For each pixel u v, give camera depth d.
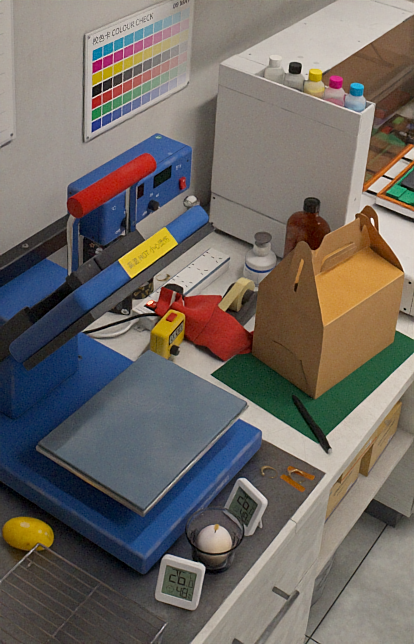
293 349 1.705
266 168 1.986
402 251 1.962
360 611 2.153
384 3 2.358
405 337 1.877
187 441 1.440
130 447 1.417
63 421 1.448
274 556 1.420
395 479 2.315
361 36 2.164
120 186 1.323
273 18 2.240
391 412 2.160
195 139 2.102
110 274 1.280
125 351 1.763
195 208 1.436
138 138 1.913
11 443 1.478
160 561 1.376
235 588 1.351
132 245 1.415
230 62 1.970
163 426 1.461
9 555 1.355
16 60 1.547
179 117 2.020
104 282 1.268
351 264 1.760
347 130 1.853
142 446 1.421
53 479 1.426
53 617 1.277
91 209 1.281
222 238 2.109
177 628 1.284
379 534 2.350
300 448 1.600
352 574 2.240
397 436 2.229
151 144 1.765
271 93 1.919
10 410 1.513
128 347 1.773
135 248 1.328
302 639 1.763
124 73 1.800
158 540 1.352
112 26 1.727
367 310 1.732
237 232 2.085
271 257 1.967
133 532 1.359
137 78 1.840
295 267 1.661
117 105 1.811
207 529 1.375
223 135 2.018
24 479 1.421
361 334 1.746
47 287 1.516
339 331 1.680
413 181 2.127
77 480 1.430
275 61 1.914
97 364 1.654
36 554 1.362
